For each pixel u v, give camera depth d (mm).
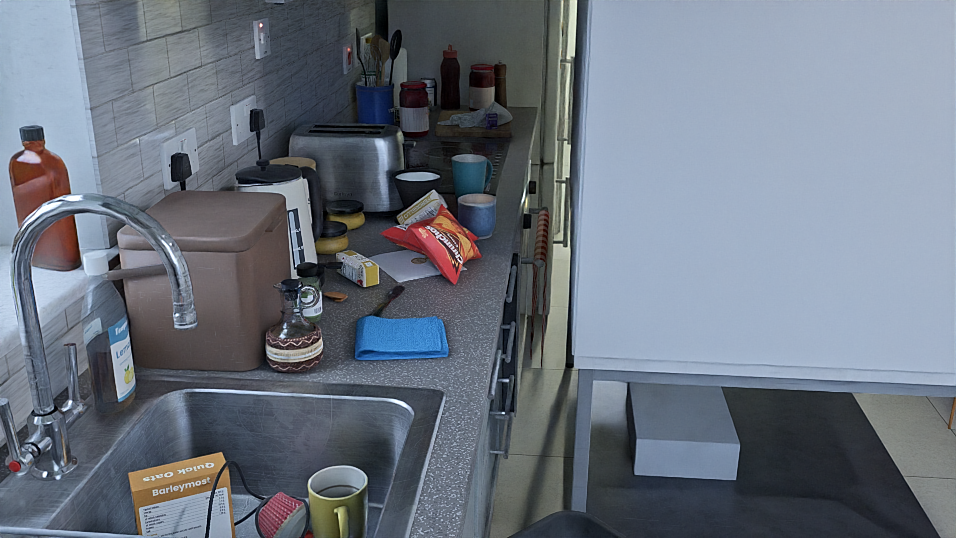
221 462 1195
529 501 2627
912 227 1710
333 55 2812
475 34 3413
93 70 1387
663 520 2177
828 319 1787
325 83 2731
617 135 1693
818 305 1778
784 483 2329
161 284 1345
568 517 1948
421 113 2903
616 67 1650
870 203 1701
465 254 1795
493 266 1837
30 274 1045
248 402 1333
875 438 2541
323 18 2679
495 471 2393
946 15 1577
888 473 2378
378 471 1348
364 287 1722
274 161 2010
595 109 1679
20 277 1036
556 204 4842
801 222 1723
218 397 1335
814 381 1852
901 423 3070
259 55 2106
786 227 1729
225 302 1350
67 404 1165
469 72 3464
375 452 1339
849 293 1765
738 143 1681
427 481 1125
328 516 1224
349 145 2072
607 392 2773
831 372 1832
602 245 1769
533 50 3416
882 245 1727
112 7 1437
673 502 2246
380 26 3541
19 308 1049
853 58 1613
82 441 1197
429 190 2020
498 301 1666
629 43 1634
